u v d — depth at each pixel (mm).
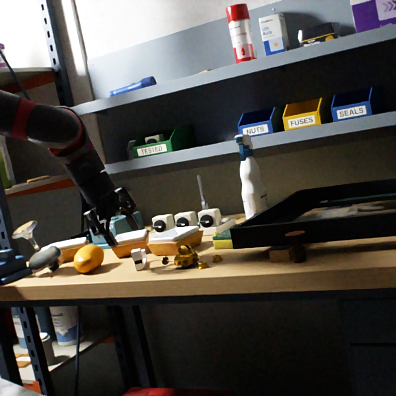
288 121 1612
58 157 1306
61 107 1308
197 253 1446
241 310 2020
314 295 1133
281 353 1978
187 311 2133
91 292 1369
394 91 1618
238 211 1949
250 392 2071
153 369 2269
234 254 1353
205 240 1590
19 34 2258
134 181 2131
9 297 1516
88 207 2199
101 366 2403
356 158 1722
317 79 1717
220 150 1723
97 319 2360
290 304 1924
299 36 1603
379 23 1494
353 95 1666
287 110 1647
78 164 1320
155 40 1954
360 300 1106
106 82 2086
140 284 1293
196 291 1224
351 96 1670
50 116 1179
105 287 1345
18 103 1163
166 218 1743
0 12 2284
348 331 1130
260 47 1782
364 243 1207
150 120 2028
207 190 1990
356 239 1255
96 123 2143
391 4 1472
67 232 2343
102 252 1506
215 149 1730
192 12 1883
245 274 1161
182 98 1949
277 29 1627
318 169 1785
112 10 2029
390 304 1079
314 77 1720
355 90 1670
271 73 1782
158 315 2202
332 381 1906
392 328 1086
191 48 1896
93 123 2148
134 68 2017
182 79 1736
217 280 1193
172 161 1811
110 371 2384
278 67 1707
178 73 1937
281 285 1125
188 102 1941
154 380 2204
